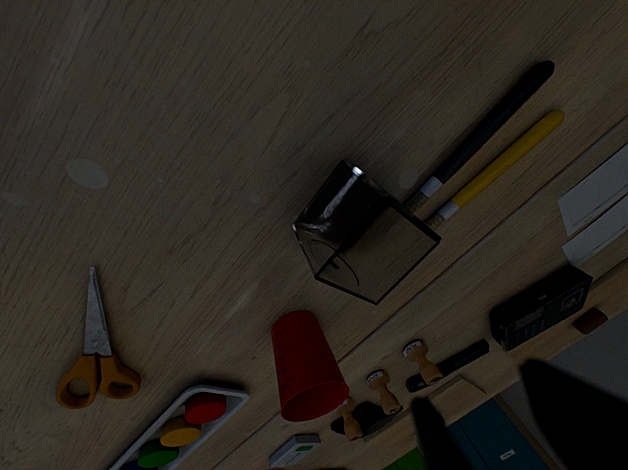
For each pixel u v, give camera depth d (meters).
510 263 0.410
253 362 0.364
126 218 0.209
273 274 0.285
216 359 0.337
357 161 0.238
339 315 0.359
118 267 0.230
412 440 0.788
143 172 0.194
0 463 0.331
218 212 0.228
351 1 0.173
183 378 0.340
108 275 0.231
